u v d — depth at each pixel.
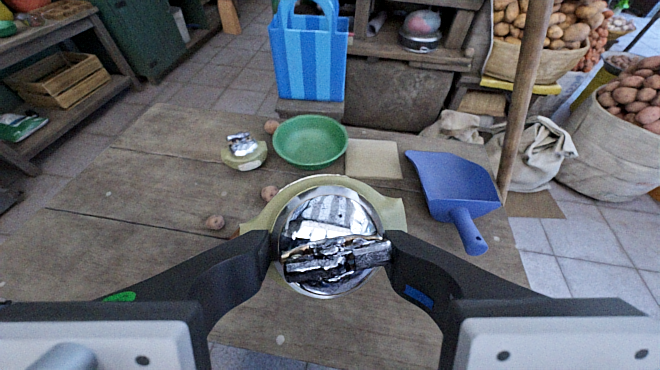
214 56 2.598
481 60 1.426
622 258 1.286
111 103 2.019
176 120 0.647
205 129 0.628
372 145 0.591
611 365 0.050
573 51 1.267
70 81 1.685
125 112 1.949
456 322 0.053
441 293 0.088
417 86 1.576
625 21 2.062
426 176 0.530
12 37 1.344
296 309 0.370
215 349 0.989
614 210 1.480
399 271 0.103
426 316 0.369
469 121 1.324
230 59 2.566
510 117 0.418
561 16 1.236
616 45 3.098
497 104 1.730
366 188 0.137
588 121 1.366
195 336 0.053
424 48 1.366
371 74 1.565
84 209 0.469
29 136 1.527
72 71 1.688
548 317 0.052
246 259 0.098
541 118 1.329
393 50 1.423
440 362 0.061
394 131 1.894
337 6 0.977
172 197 0.493
